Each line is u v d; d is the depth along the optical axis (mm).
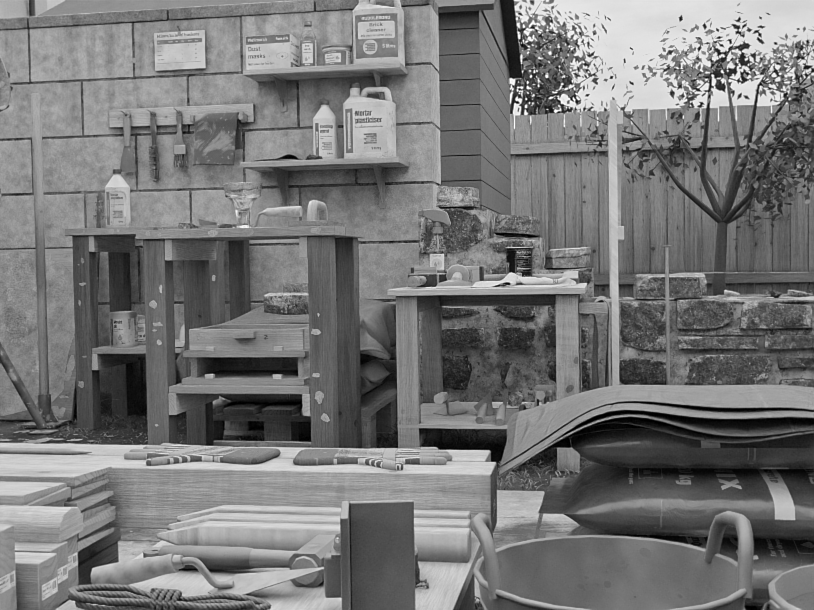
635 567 1422
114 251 4154
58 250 4428
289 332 3064
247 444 3419
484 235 3742
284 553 1423
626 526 1499
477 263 3751
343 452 1805
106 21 4364
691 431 1455
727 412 1468
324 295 2973
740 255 8052
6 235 4488
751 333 3591
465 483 1669
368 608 1267
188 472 1749
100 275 4421
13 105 4458
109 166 4395
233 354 3073
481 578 1258
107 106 4385
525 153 8269
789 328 3569
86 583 1855
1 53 4458
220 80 4296
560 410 1692
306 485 1714
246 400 3516
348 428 3282
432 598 1318
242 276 4198
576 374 3063
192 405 3189
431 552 1478
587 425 1451
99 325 4430
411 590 1267
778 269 8008
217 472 1740
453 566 1455
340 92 4211
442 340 3758
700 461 1489
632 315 3643
